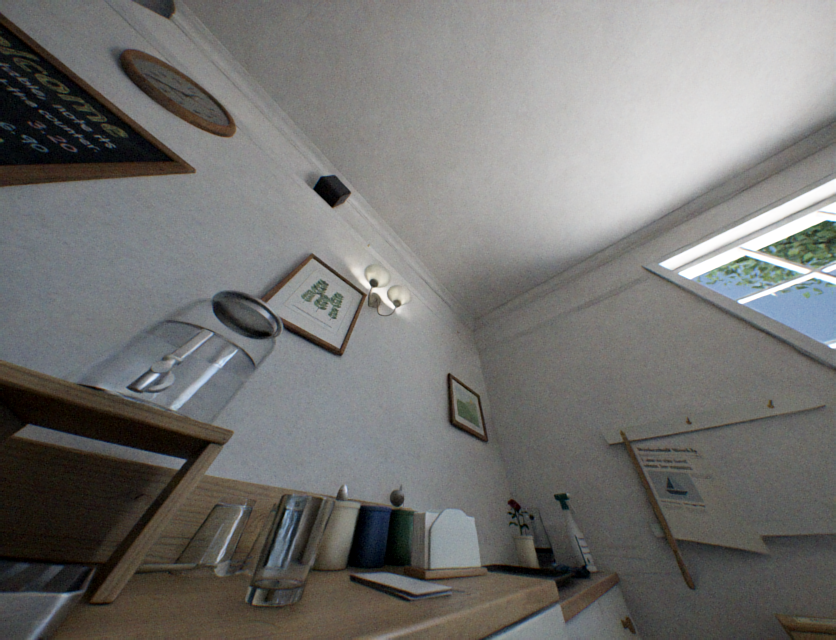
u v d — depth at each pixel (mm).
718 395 913
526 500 1149
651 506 854
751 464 753
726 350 979
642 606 725
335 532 405
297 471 497
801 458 690
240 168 850
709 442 852
